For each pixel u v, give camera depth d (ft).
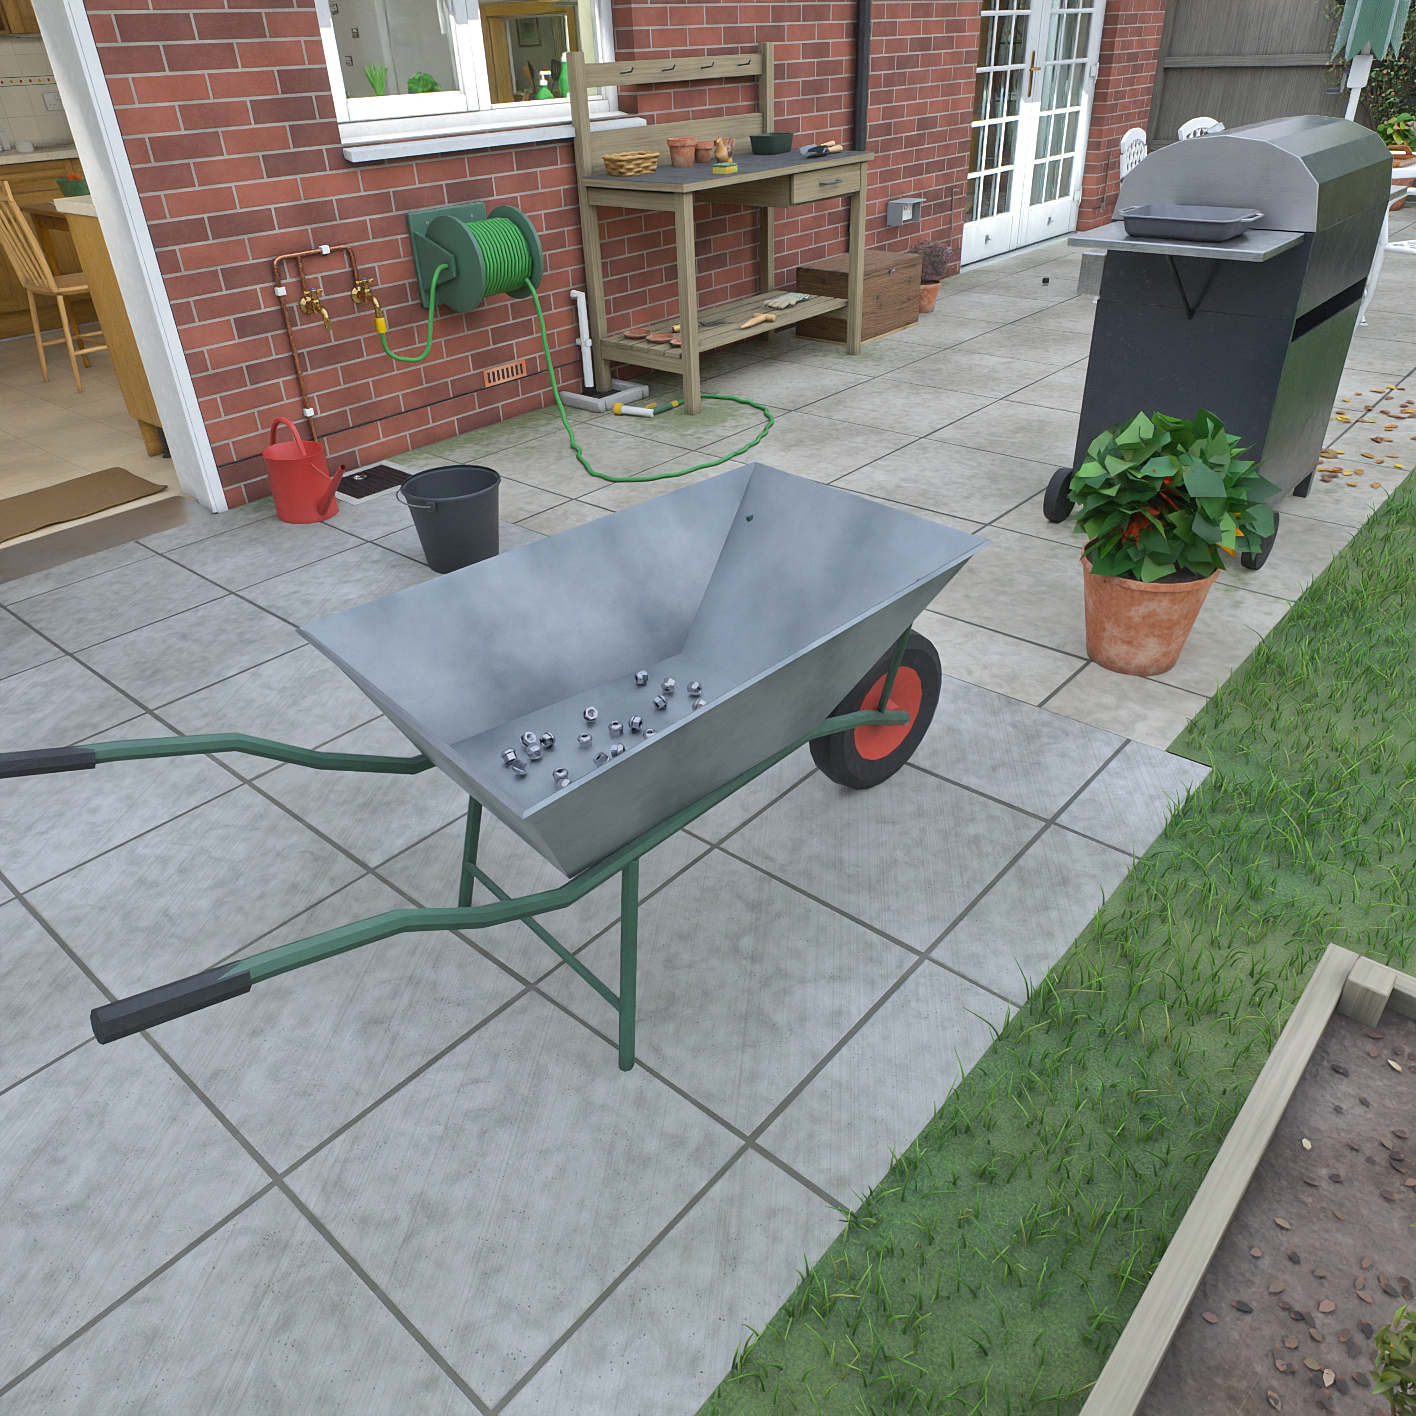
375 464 13.124
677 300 16.213
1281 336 8.832
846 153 15.286
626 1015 5.151
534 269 12.824
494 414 14.339
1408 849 6.438
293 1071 5.338
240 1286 4.413
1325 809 6.789
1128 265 9.377
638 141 14.446
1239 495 7.422
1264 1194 3.664
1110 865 6.416
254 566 10.649
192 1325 4.284
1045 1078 5.134
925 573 5.611
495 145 12.880
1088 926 5.986
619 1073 5.251
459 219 12.931
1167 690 8.065
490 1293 4.348
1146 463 7.535
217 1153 4.952
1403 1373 2.547
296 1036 5.527
